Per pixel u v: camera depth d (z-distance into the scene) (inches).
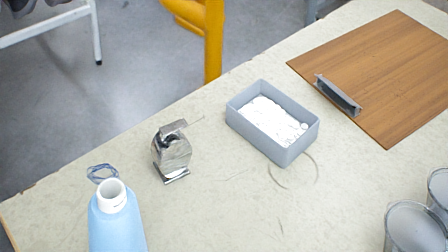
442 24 36.53
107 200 17.30
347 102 27.69
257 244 21.74
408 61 32.54
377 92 29.95
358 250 21.69
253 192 23.93
